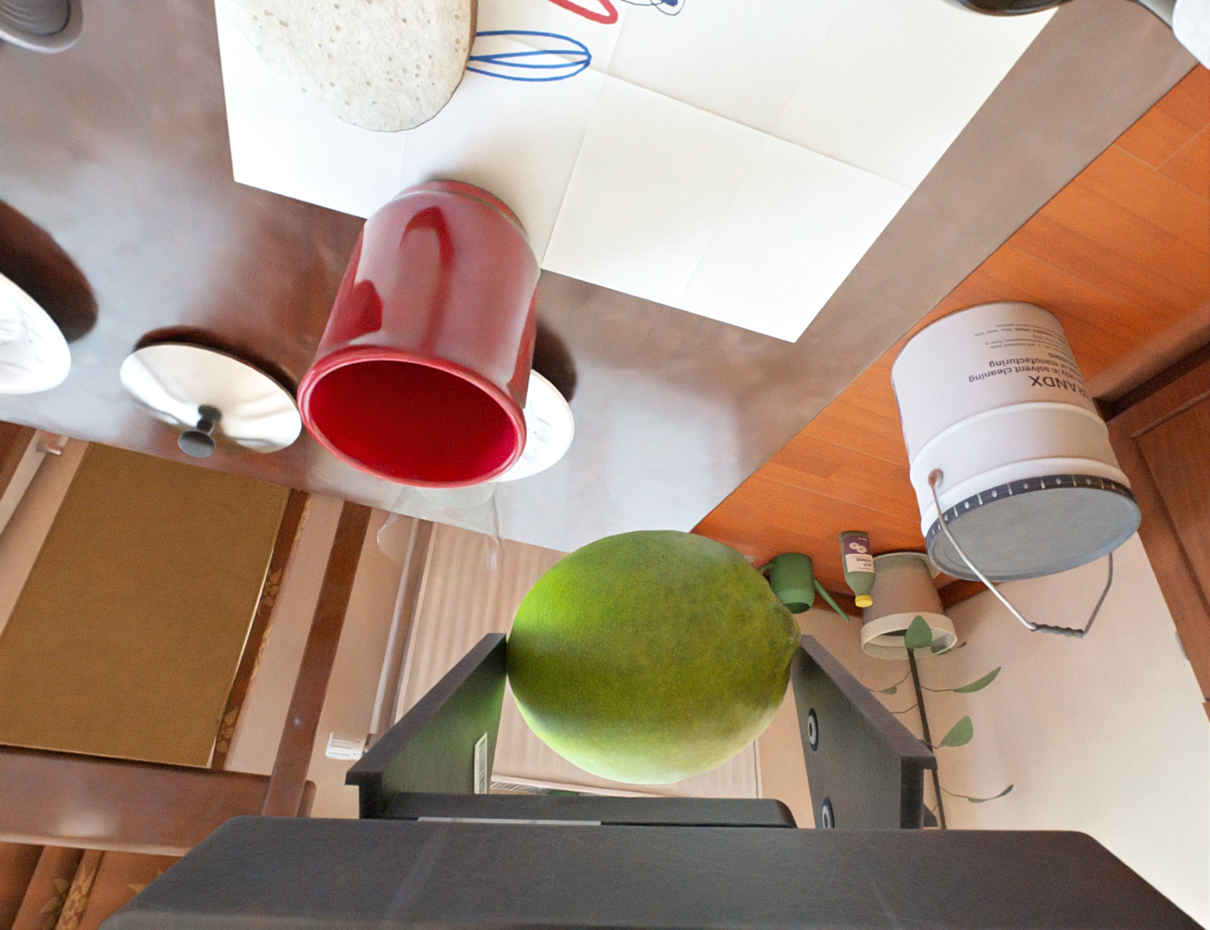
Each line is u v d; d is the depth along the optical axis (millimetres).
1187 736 1547
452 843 75
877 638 2169
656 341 351
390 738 100
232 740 1134
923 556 2107
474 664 140
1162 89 240
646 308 333
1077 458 1097
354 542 784
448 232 251
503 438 271
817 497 1868
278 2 214
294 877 68
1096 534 1200
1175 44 228
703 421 402
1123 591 1756
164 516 720
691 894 66
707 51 235
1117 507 1124
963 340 1276
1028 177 269
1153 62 232
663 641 137
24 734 610
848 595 2354
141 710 651
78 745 622
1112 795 1661
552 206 288
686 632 138
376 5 213
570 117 256
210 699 677
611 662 139
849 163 267
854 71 238
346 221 298
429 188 269
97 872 992
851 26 227
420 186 272
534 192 282
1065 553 1259
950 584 2256
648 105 251
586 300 330
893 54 233
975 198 277
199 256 315
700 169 271
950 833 76
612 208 287
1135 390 1466
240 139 267
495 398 233
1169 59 231
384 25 218
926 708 2239
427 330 226
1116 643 1740
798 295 322
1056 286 1258
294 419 400
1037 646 1936
